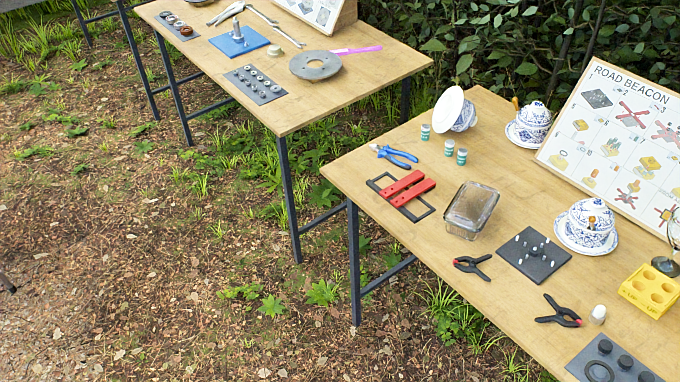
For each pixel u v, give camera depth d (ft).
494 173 5.072
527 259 4.276
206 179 8.790
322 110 5.902
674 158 4.323
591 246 4.317
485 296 4.086
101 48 12.212
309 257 7.599
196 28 7.398
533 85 8.693
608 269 4.226
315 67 6.366
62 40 12.505
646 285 3.910
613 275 4.183
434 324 6.748
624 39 7.676
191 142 9.470
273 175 8.879
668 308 3.873
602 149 4.699
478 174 5.070
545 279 4.163
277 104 6.015
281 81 6.354
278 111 5.918
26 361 6.590
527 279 4.185
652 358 3.675
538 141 5.276
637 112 4.512
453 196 4.871
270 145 9.327
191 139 9.436
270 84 6.291
